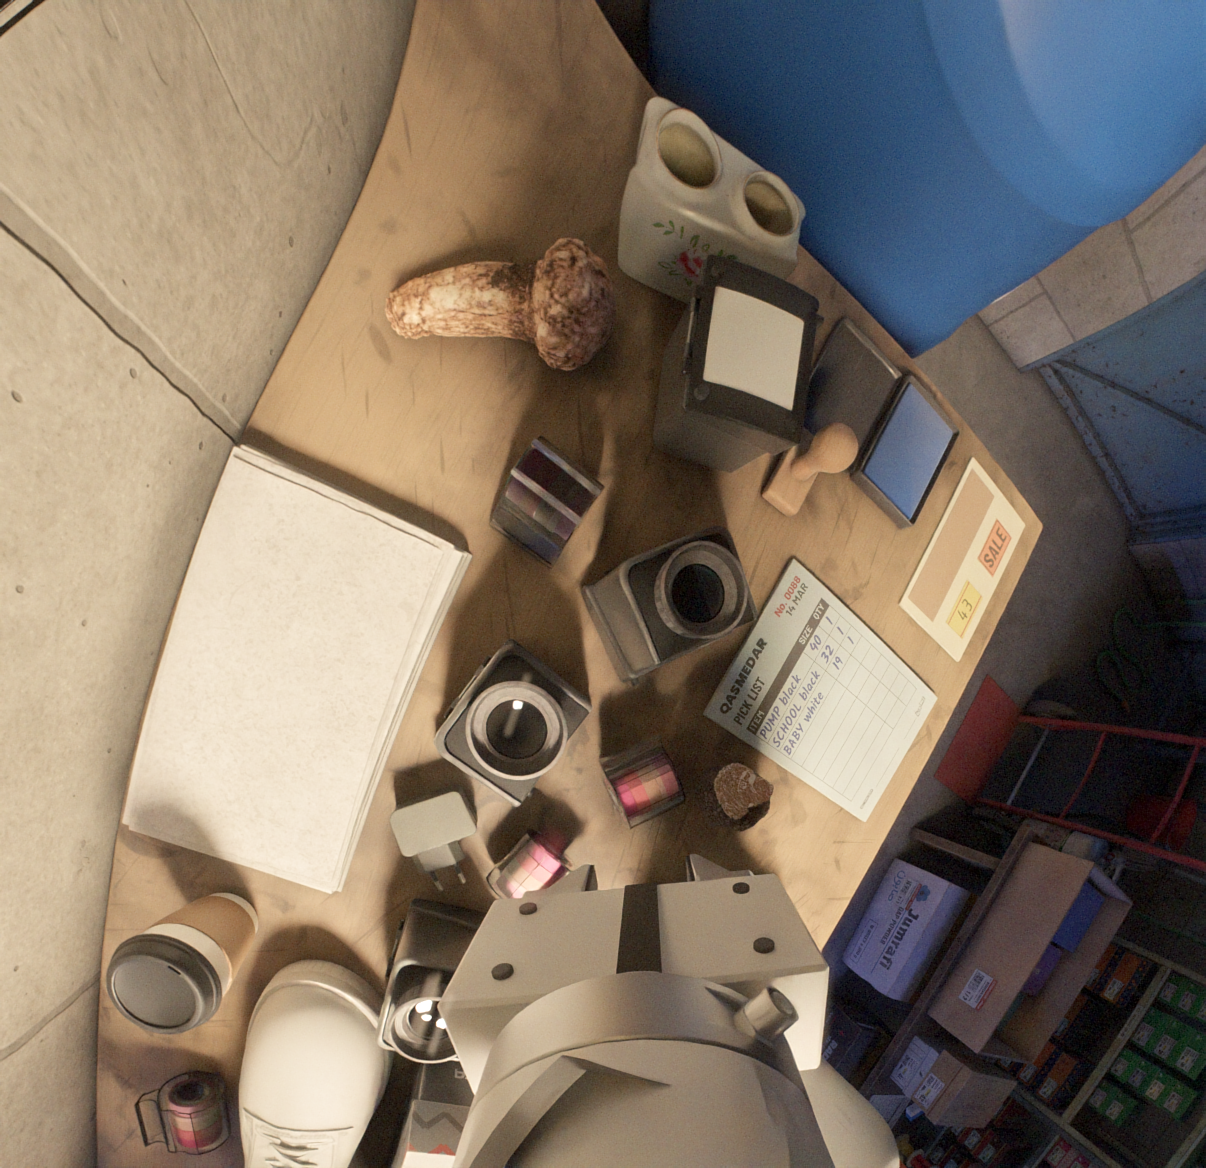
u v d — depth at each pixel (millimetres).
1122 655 1857
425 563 277
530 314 228
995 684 1622
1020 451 1351
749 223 220
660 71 331
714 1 273
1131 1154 1940
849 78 252
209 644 246
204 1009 238
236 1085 355
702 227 220
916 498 386
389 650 287
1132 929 2302
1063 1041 2116
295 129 166
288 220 180
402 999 297
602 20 209
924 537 417
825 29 243
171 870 292
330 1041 313
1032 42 215
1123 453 1387
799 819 471
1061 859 1229
